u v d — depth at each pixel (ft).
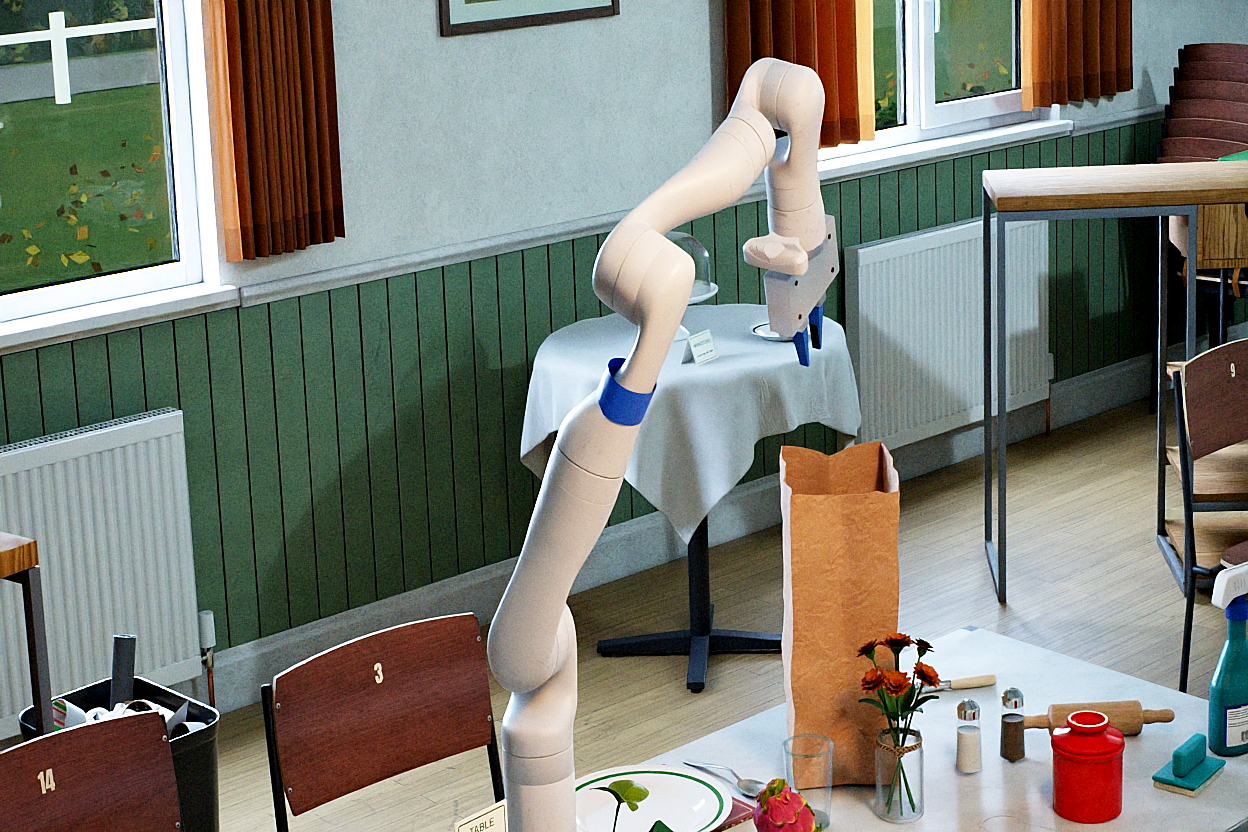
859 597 9.639
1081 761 9.226
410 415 19.750
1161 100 26.846
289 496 18.984
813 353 18.063
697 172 8.269
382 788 17.022
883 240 23.489
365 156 19.124
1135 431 25.731
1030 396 25.256
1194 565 15.919
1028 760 9.957
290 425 18.906
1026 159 25.188
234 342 18.434
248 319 18.504
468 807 16.588
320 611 19.346
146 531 17.743
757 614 20.381
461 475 20.220
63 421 17.460
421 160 19.529
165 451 17.774
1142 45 26.457
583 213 20.859
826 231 9.067
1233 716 9.803
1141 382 27.125
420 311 19.692
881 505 9.530
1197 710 10.393
